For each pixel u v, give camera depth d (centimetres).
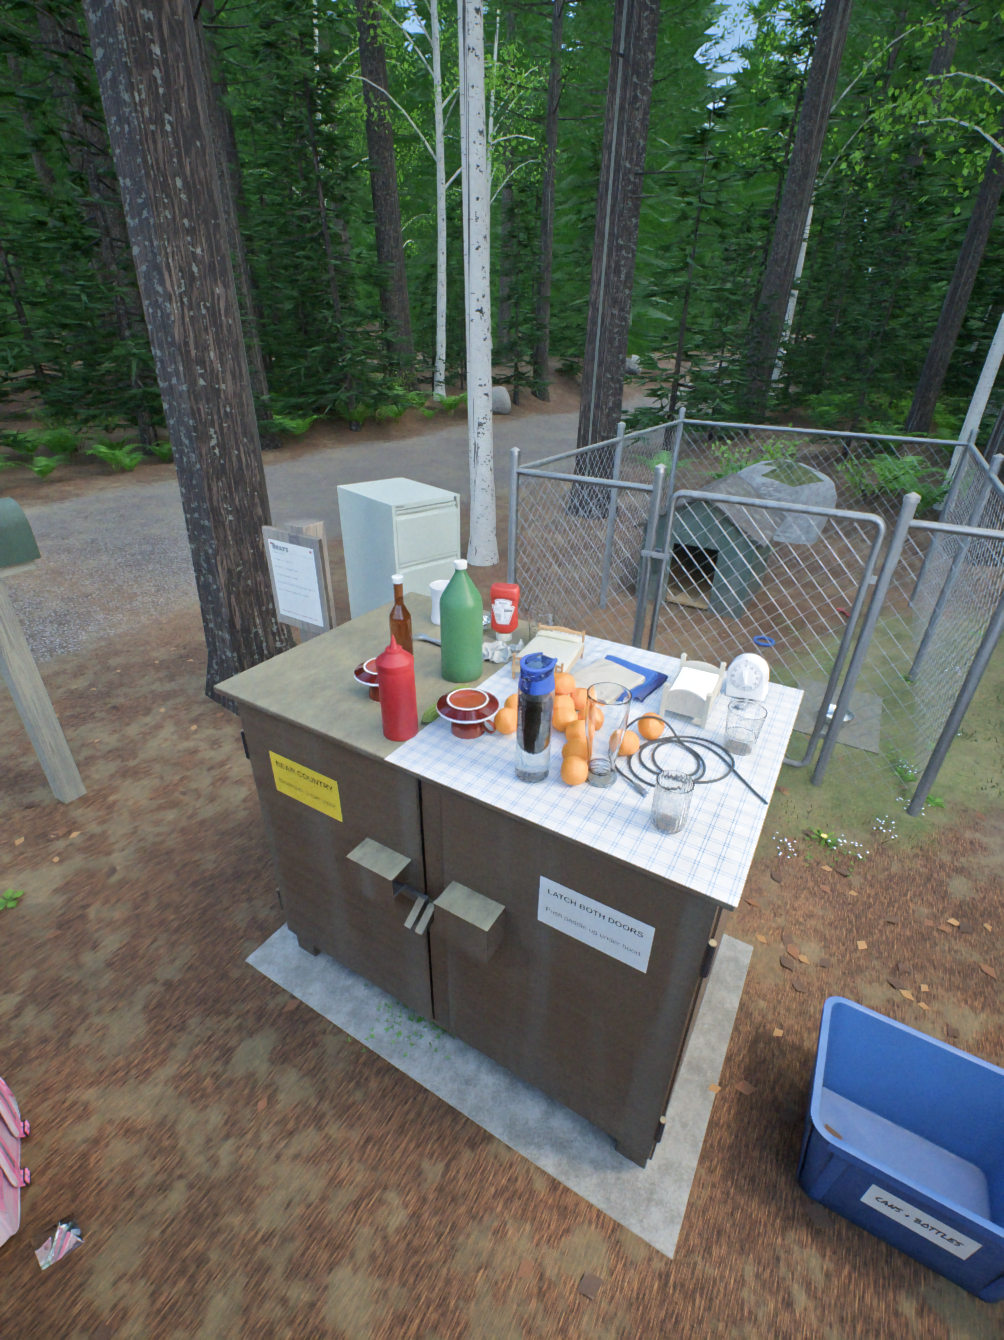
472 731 132.3
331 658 165.5
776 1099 165.7
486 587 506.3
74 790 264.0
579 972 128.5
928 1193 121.9
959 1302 131.0
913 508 223.0
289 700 145.8
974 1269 127.5
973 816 269.2
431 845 139.4
